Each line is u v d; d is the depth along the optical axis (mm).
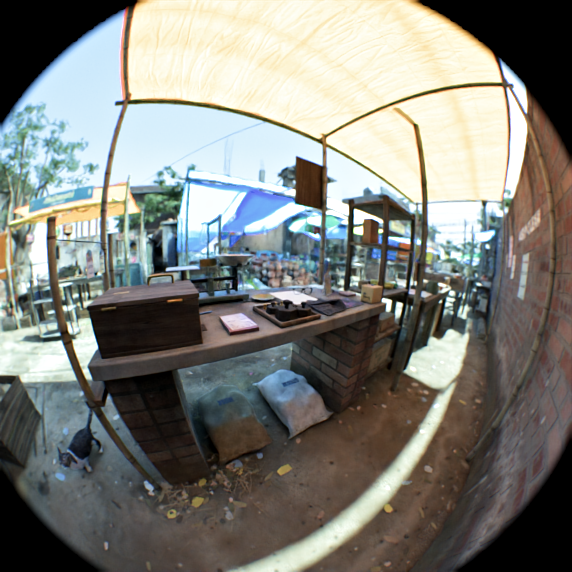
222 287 4170
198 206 4172
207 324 722
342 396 1174
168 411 539
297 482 712
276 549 329
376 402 1289
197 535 347
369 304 1070
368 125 1058
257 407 1295
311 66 552
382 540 282
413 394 1299
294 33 299
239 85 716
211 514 483
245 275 5172
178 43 262
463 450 598
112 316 400
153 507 419
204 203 4042
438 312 2410
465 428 761
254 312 885
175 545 253
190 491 587
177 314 506
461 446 637
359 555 237
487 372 1262
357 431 1037
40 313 1953
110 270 787
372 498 545
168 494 528
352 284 6571
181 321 516
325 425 1120
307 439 1011
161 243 10064
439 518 254
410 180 1927
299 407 1106
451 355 1796
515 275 974
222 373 1682
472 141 681
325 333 1278
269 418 1192
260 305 923
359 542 311
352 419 1150
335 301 991
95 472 438
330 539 362
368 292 1074
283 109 1008
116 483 452
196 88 677
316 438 1015
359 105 843
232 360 1913
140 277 4354
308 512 529
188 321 528
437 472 549
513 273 1051
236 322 718
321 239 1585
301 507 561
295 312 773
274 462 844
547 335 242
